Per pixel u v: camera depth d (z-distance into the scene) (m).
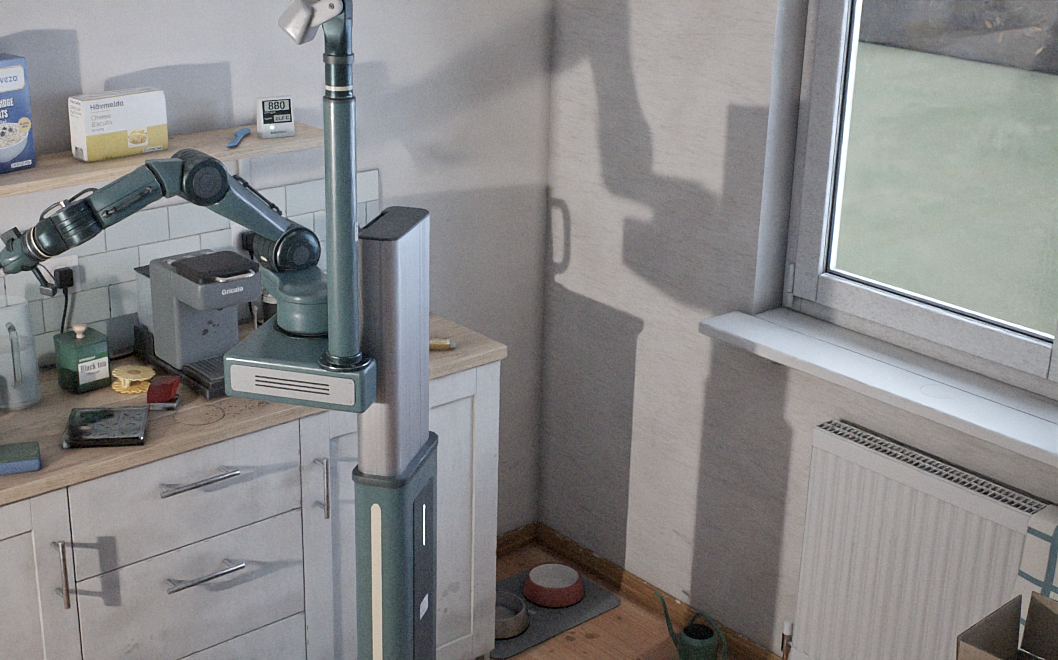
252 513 2.991
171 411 2.934
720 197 3.490
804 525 3.372
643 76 3.602
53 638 2.764
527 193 3.916
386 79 3.514
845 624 3.339
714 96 3.440
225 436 2.878
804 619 3.427
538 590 3.952
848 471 3.239
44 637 2.750
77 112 2.920
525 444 4.177
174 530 2.877
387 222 2.569
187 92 3.178
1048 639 2.144
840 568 3.316
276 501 3.023
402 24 3.501
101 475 2.720
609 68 3.686
